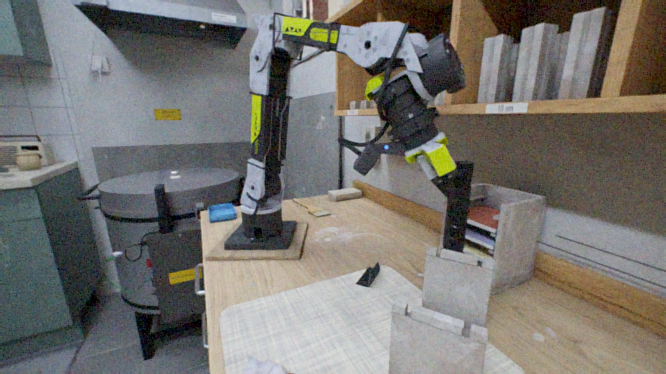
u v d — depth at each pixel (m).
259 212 0.627
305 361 0.348
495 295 0.481
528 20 0.505
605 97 0.302
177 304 1.209
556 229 0.508
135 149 1.762
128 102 1.720
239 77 1.963
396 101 0.387
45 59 1.466
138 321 1.323
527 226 0.479
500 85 0.443
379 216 0.862
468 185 0.425
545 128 0.506
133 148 1.757
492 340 0.384
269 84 0.542
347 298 0.468
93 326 1.598
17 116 1.519
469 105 0.446
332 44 0.420
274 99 0.562
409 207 0.839
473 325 0.248
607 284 0.437
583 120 0.455
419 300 0.464
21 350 1.384
